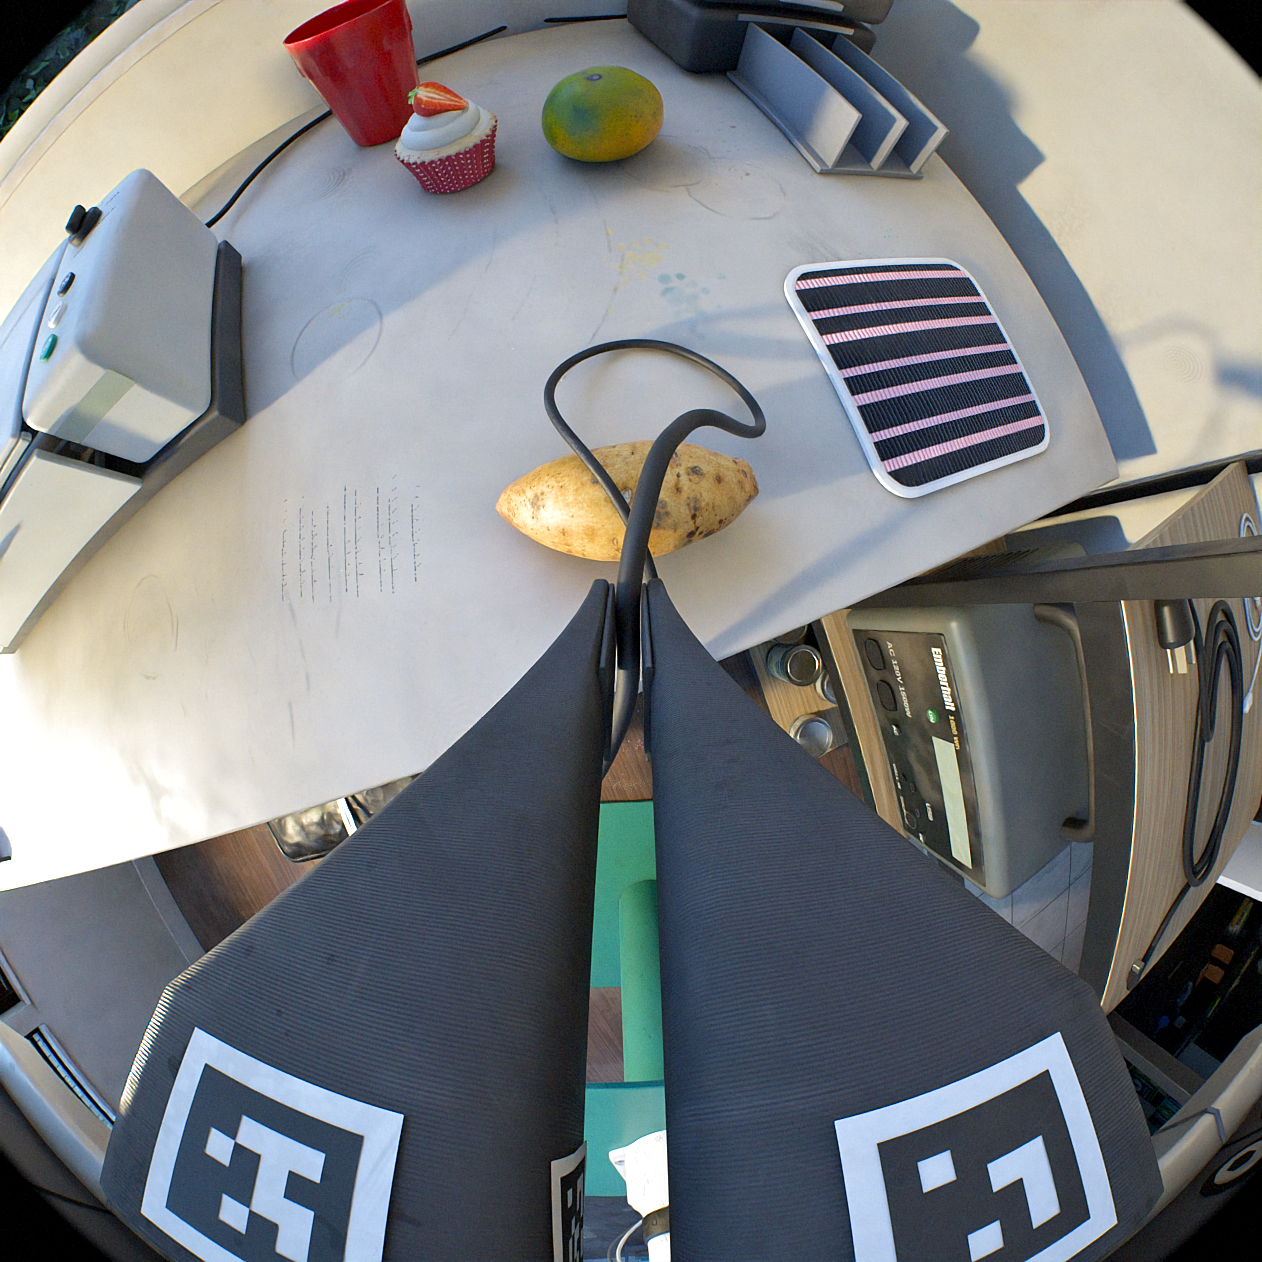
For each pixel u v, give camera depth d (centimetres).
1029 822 32.2
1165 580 11.9
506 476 22.2
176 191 19.5
